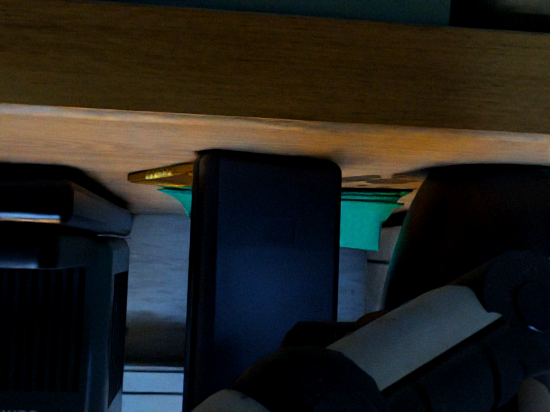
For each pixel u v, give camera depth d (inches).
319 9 9.63
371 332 4.90
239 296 10.64
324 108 8.75
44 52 8.44
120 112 8.53
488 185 11.04
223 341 10.50
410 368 4.63
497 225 10.82
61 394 19.20
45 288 19.28
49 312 19.31
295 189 11.12
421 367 4.66
